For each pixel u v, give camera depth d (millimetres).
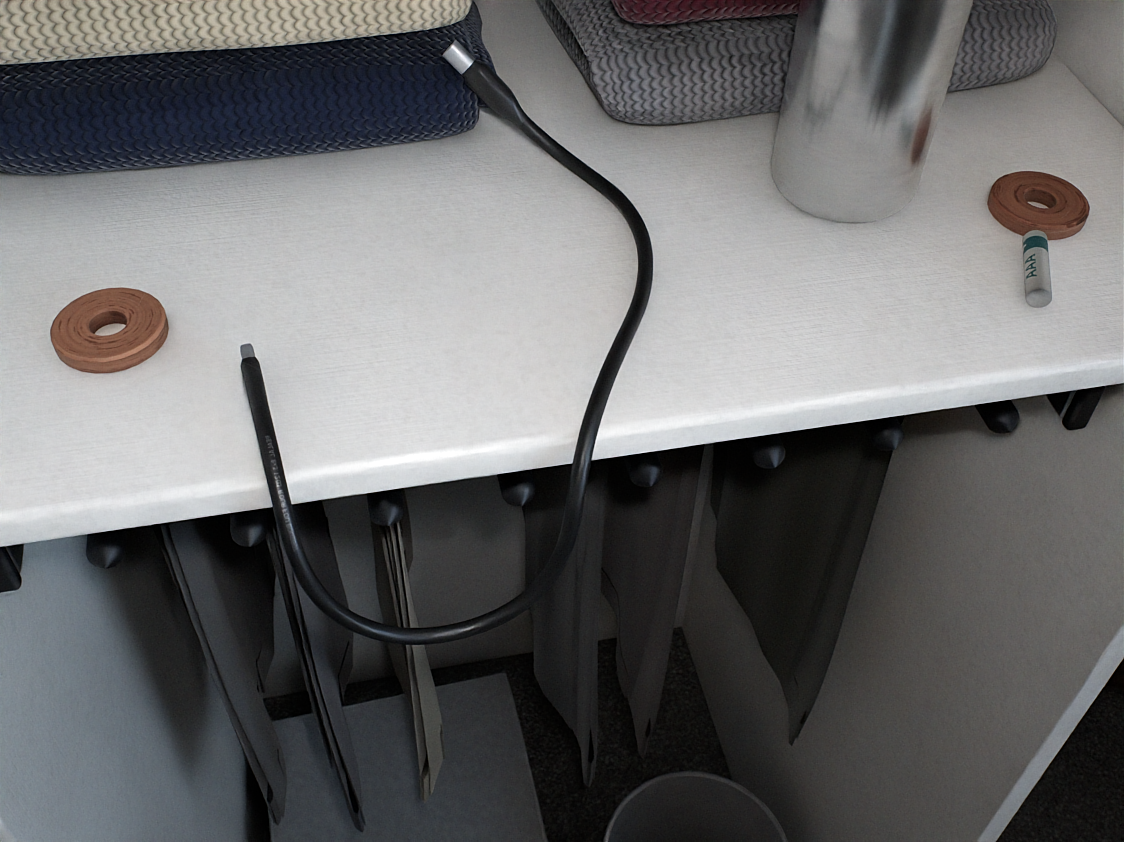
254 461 442
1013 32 598
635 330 488
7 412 455
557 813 1520
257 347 484
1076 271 532
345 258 524
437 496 1387
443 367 479
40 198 547
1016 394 495
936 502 878
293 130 546
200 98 533
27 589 658
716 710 1588
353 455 445
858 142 513
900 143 514
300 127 546
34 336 484
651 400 469
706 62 569
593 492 775
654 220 549
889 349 493
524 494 594
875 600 1014
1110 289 524
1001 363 489
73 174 560
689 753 1582
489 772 1376
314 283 512
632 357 486
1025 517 760
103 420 454
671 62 566
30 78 527
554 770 1560
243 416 457
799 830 1308
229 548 956
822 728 1189
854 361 488
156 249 524
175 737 1011
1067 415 659
